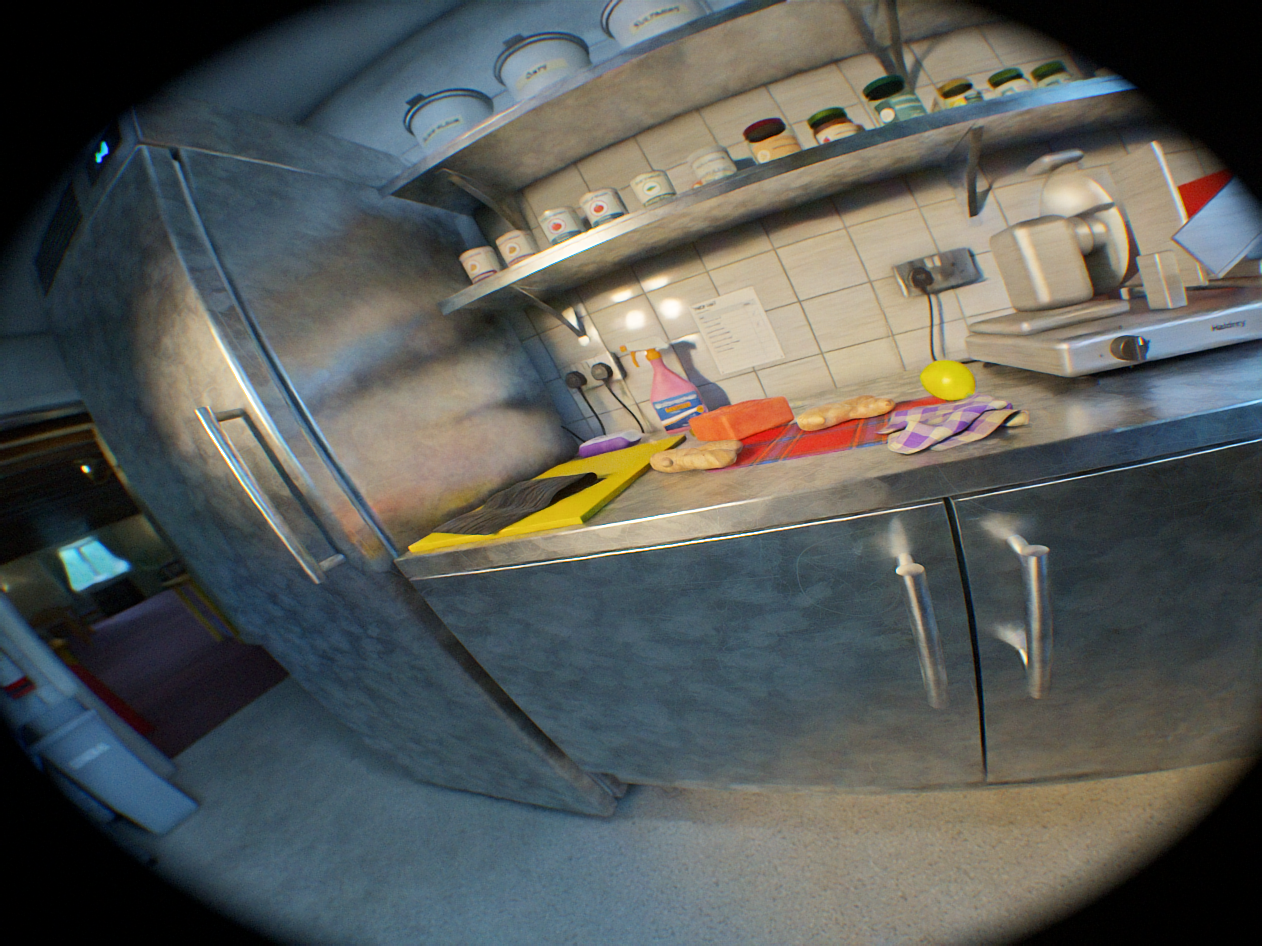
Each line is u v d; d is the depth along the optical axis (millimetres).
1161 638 361
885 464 406
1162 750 416
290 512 637
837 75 689
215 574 857
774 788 733
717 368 1066
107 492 4457
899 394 706
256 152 589
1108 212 407
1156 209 336
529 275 855
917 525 393
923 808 690
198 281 502
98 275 558
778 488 436
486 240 1072
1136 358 371
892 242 832
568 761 822
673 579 501
